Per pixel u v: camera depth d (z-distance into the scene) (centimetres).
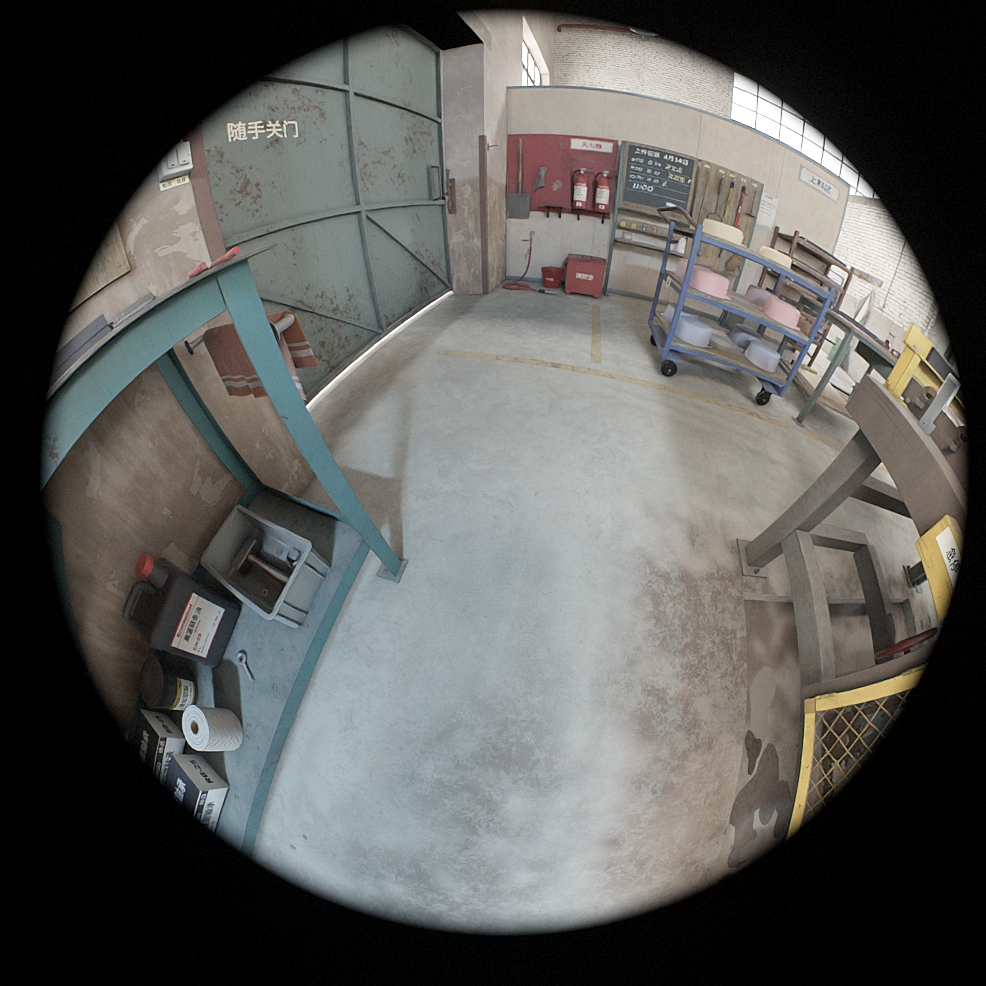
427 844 31.9
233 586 46.7
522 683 63.2
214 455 60.9
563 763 48.5
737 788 36.0
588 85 225.7
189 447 51.8
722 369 177.0
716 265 209.5
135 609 26.4
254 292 24.0
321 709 53.8
